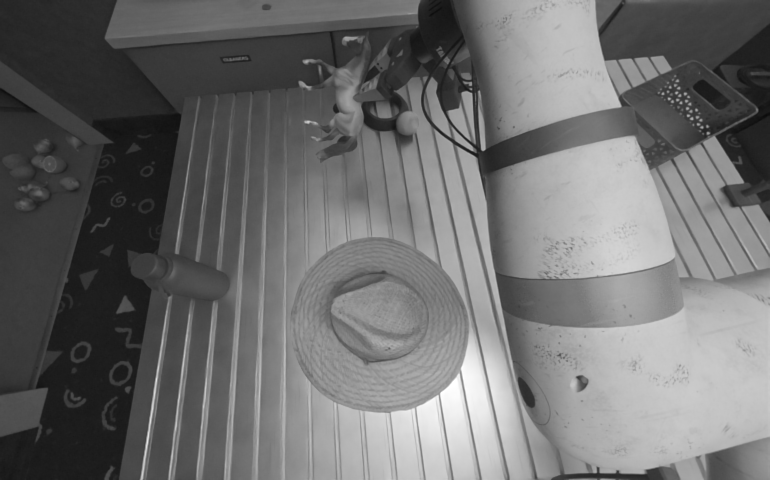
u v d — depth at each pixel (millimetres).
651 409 180
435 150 802
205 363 604
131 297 1403
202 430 564
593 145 186
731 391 183
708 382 184
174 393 585
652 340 179
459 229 705
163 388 589
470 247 689
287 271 673
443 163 773
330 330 588
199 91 953
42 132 1764
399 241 692
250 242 699
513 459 540
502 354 605
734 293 220
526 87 205
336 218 719
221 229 715
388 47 503
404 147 793
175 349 615
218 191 750
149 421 568
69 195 1607
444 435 565
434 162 774
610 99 194
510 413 567
